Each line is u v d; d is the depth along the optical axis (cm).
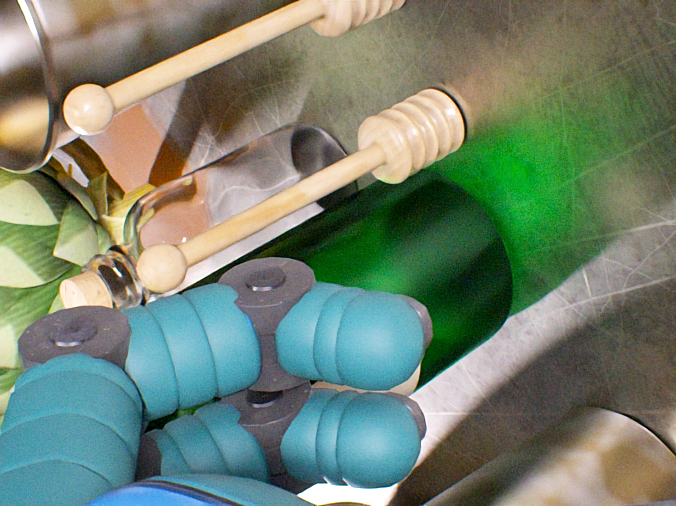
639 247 35.0
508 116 36.5
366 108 40.9
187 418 19.5
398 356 18.2
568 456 36.3
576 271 37.1
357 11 36.2
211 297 18.8
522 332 39.9
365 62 40.0
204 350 18.4
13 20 39.7
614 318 36.8
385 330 18.2
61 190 47.1
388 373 18.3
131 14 34.8
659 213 34.0
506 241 38.7
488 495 35.0
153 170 52.0
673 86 32.0
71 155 49.9
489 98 36.8
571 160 35.5
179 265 32.1
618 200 34.8
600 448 36.6
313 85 42.3
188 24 36.5
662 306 35.3
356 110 41.3
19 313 43.8
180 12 36.1
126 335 18.1
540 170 36.5
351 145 42.2
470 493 35.3
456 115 37.7
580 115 34.6
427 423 45.6
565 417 38.7
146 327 18.3
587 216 35.9
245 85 45.1
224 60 34.1
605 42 32.9
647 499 35.8
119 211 51.1
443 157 38.1
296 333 18.6
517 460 36.5
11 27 39.6
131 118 51.6
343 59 40.7
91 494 15.3
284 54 42.8
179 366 18.3
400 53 38.7
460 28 36.4
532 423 41.4
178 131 49.5
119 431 16.7
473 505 34.6
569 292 37.7
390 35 38.7
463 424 44.1
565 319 38.3
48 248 44.5
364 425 18.7
